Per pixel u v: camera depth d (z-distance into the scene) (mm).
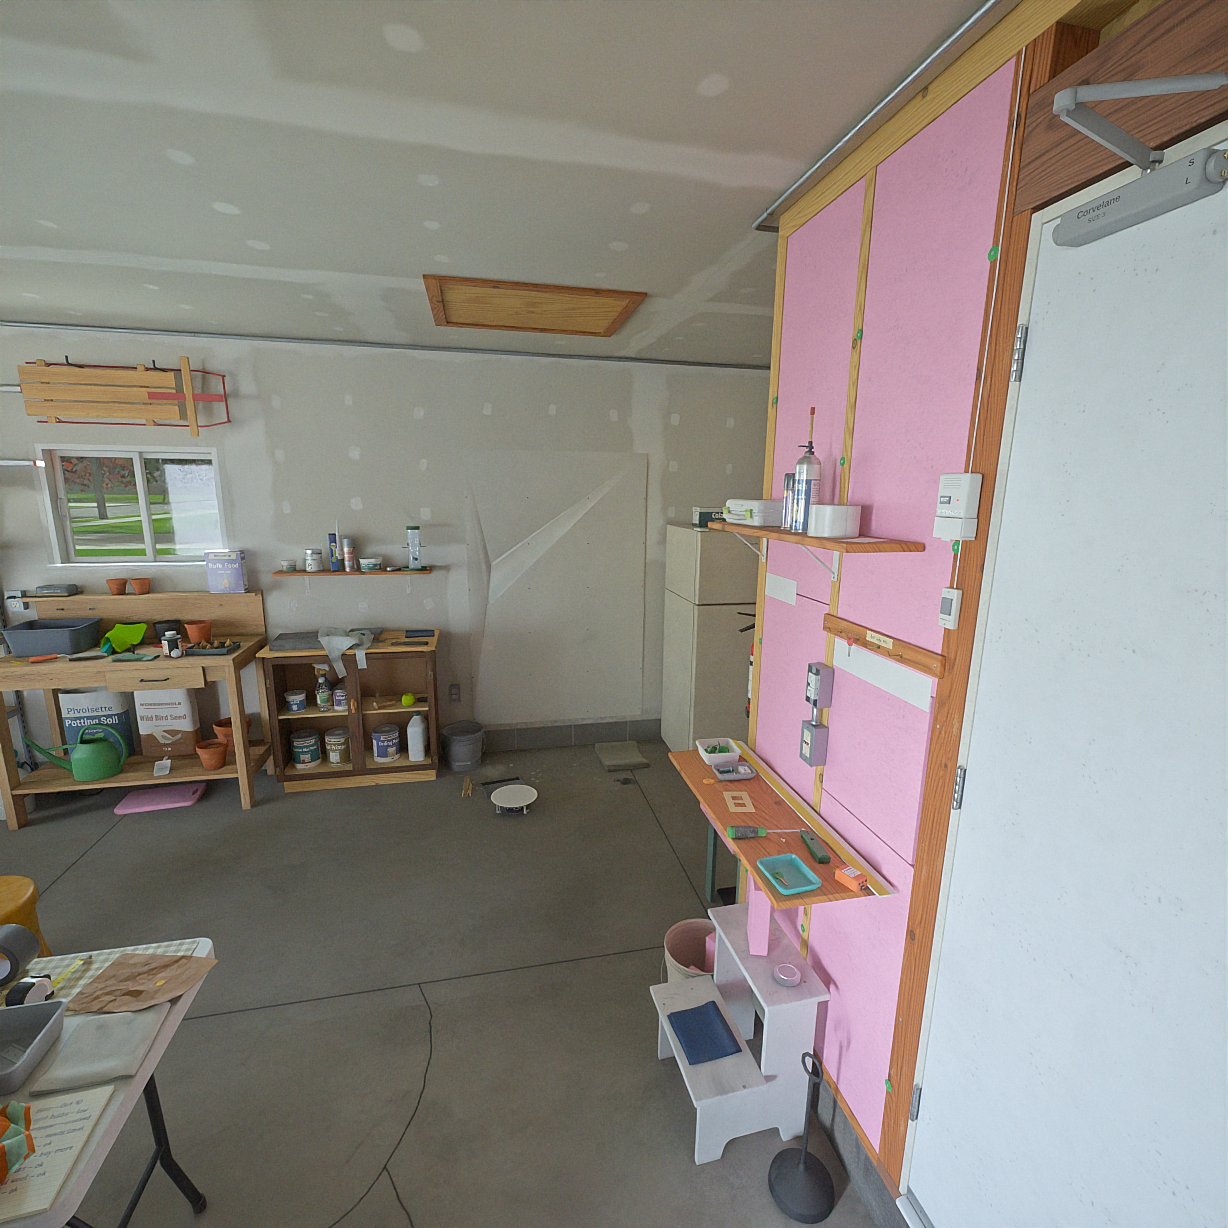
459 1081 1936
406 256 2257
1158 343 853
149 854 3089
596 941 2540
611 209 1851
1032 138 1034
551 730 4399
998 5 1054
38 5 1084
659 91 1296
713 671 3809
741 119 1391
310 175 1671
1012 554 1098
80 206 1880
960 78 1178
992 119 1111
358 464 3776
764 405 4252
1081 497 969
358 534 3857
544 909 2727
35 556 3510
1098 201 885
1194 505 816
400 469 3833
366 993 2265
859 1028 1610
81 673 3206
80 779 3358
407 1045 2058
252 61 1220
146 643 3595
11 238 2138
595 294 2622
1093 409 946
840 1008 1696
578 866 3038
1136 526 889
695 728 3863
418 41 1159
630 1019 2170
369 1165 1694
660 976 2362
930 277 1274
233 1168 1682
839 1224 1573
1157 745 871
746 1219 1581
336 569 3763
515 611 4164
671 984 2007
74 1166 1001
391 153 1554
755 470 4334
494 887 2871
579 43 1159
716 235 2032
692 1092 1650
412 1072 1964
